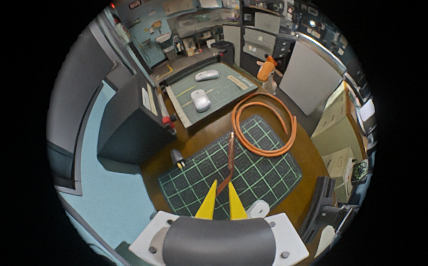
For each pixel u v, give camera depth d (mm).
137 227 132
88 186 73
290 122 293
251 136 297
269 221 51
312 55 412
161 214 65
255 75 1335
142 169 310
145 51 1667
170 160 309
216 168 277
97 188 98
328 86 437
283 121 299
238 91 340
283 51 773
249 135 299
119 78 835
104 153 157
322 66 378
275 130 293
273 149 269
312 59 448
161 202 254
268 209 192
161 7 713
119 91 230
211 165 282
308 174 210
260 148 278
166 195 261
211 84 375
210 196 130
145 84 266
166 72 1925
